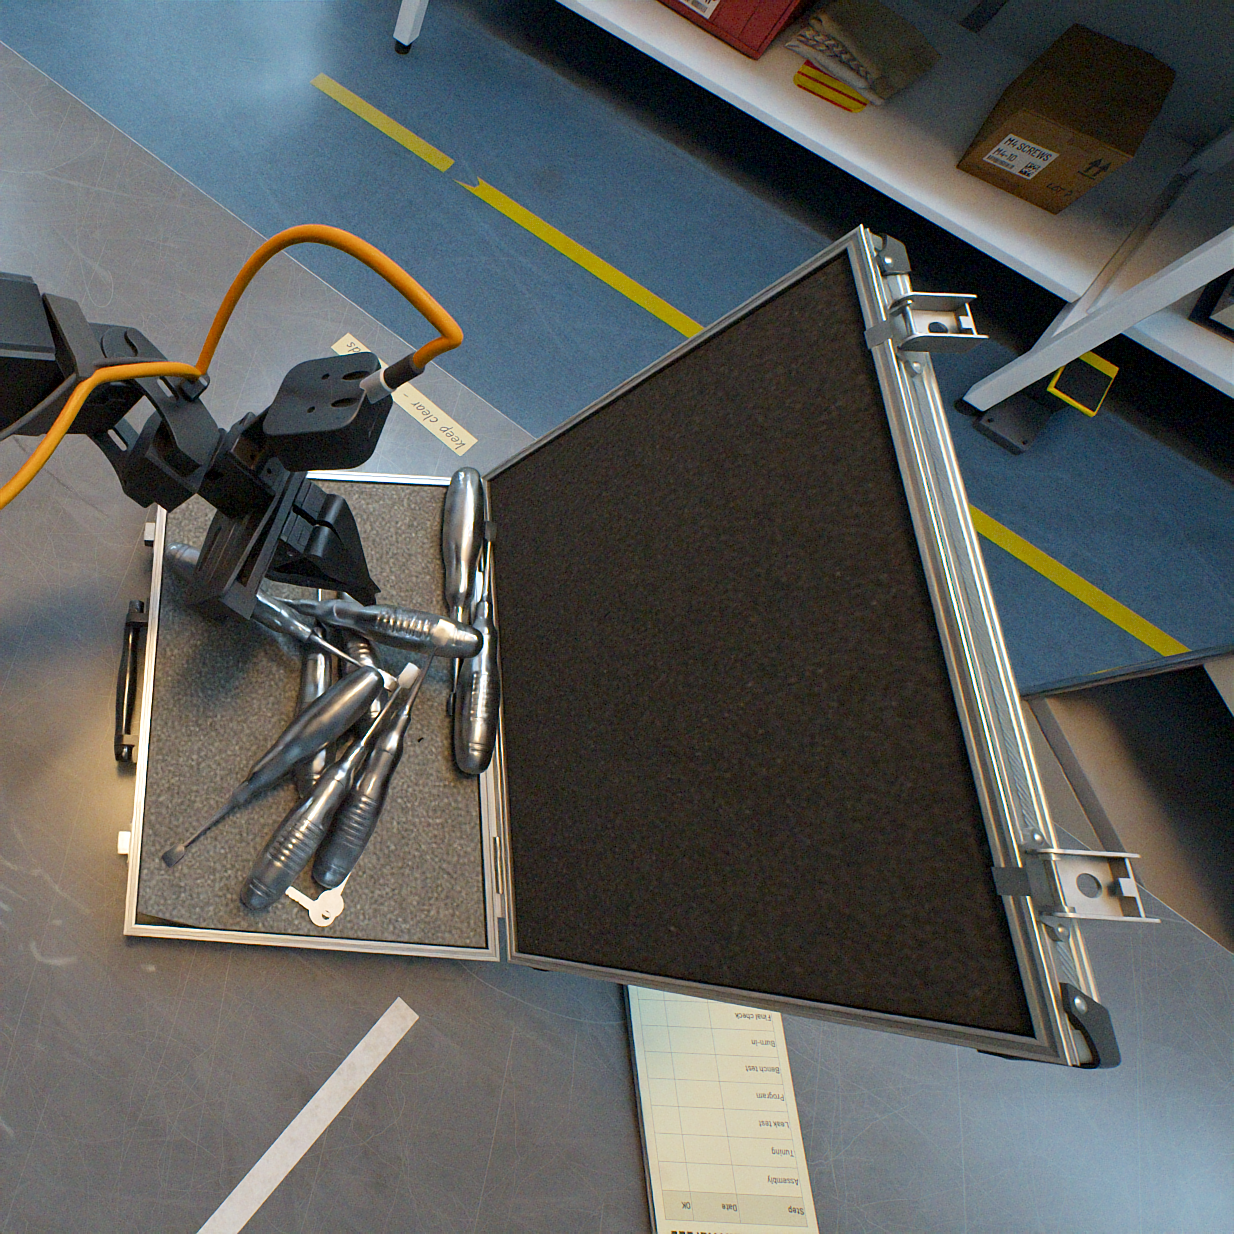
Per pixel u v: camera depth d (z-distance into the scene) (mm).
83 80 1930
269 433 326
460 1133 494
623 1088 500
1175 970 517
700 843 367
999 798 266
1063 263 1497
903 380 318
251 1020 515
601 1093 500
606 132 1859
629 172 1822
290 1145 492
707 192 1801
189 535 561
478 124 1872
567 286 1726
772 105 1627
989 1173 484
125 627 566
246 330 680
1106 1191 480
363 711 464
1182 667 705
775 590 352
